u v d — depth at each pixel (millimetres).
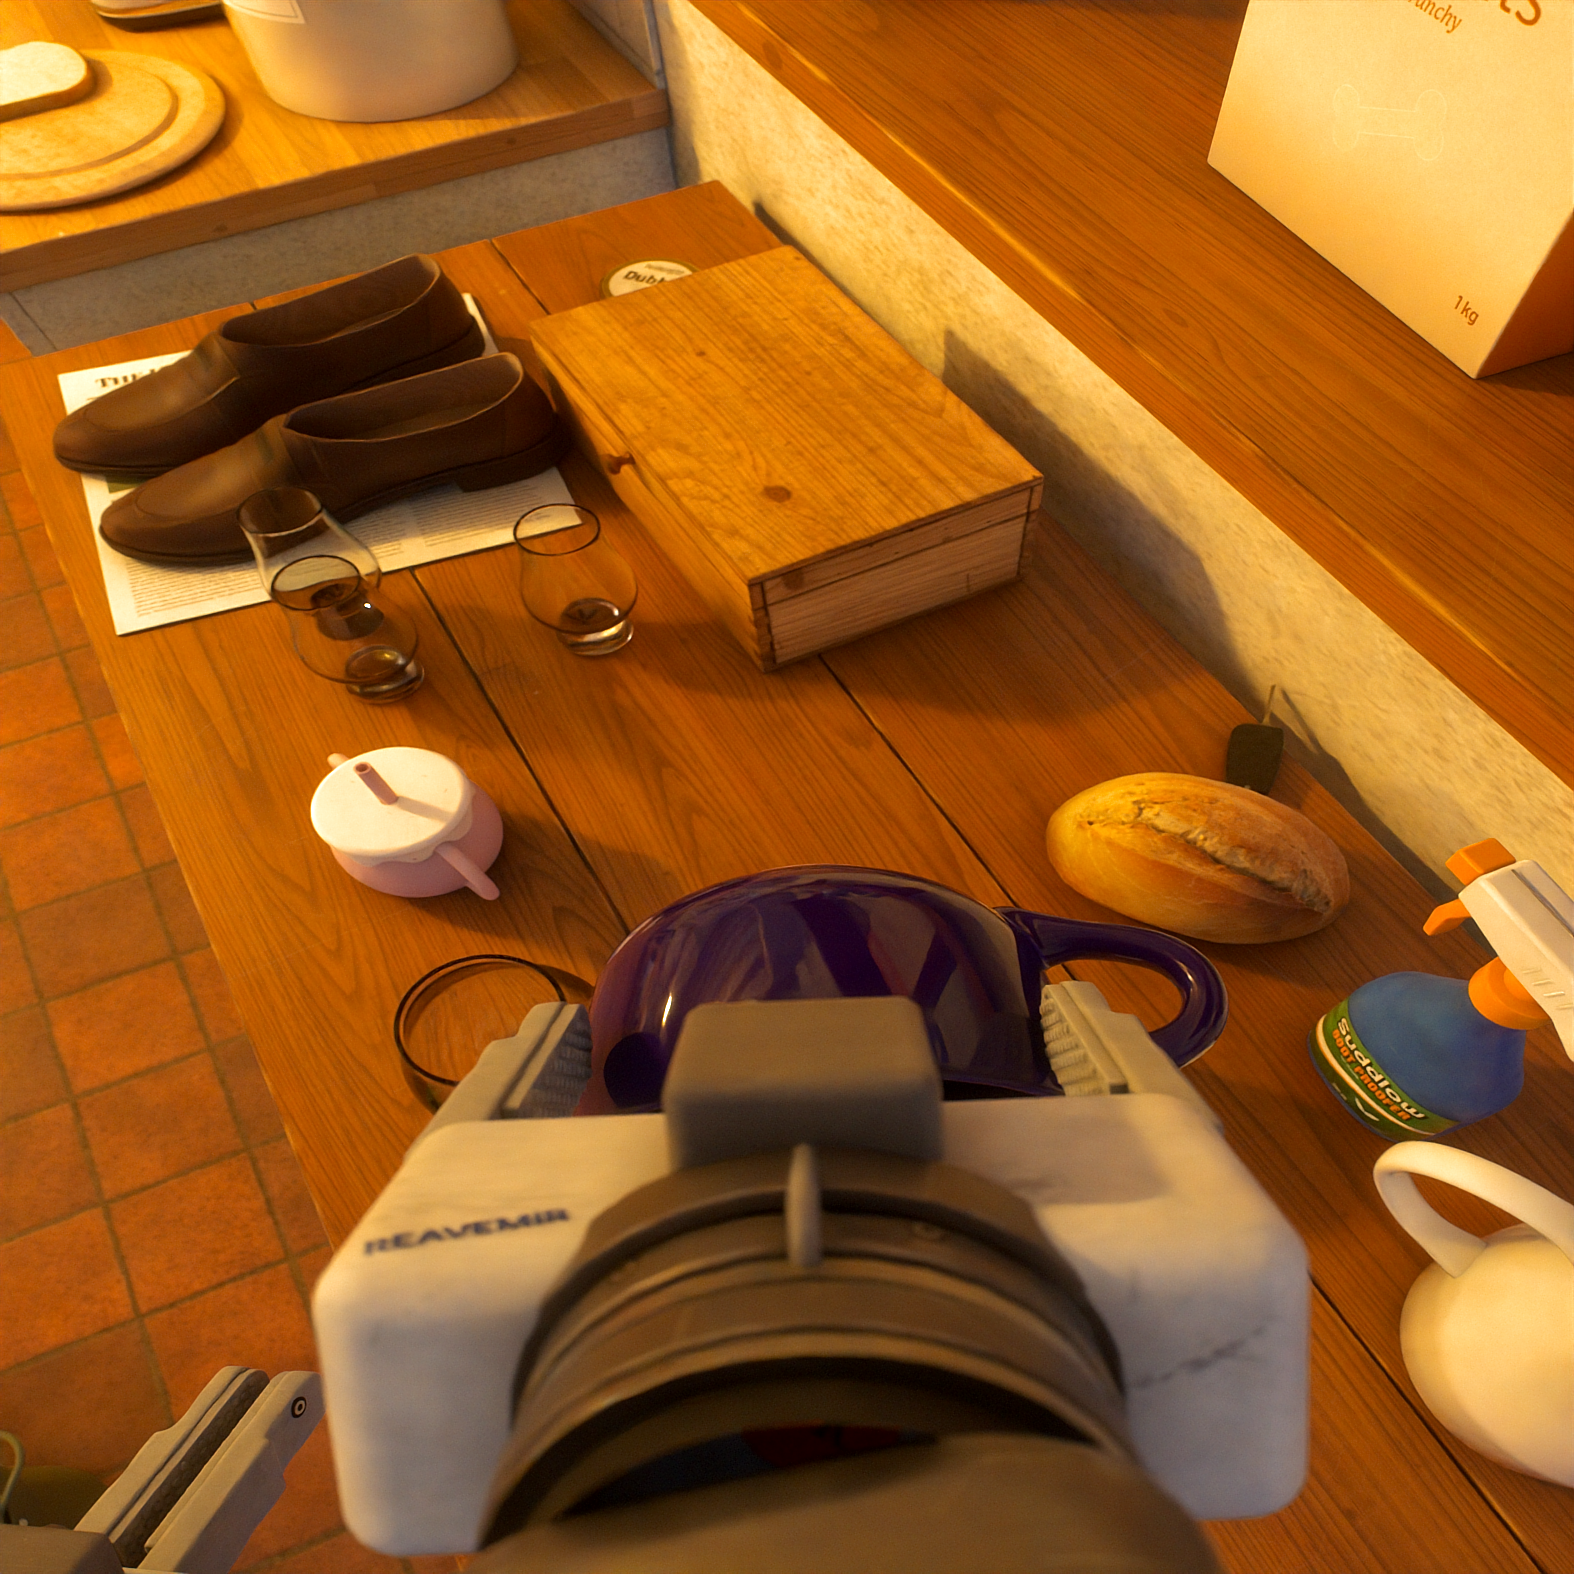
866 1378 125
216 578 859
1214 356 385
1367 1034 589
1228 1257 152
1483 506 350
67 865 1751
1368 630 680
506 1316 150
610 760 777
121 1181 1518
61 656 1947
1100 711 786
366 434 896
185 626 842
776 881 317
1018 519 776
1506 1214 621
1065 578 844
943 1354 122
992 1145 179
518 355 977
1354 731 740
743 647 817
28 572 2041
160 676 820
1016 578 839
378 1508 155
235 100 1158
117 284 1124
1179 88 462
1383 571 343
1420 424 368
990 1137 182
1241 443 368
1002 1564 103
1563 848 635
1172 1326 152
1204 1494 156
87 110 1121
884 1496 110
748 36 508
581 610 757
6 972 1667
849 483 749
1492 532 345
